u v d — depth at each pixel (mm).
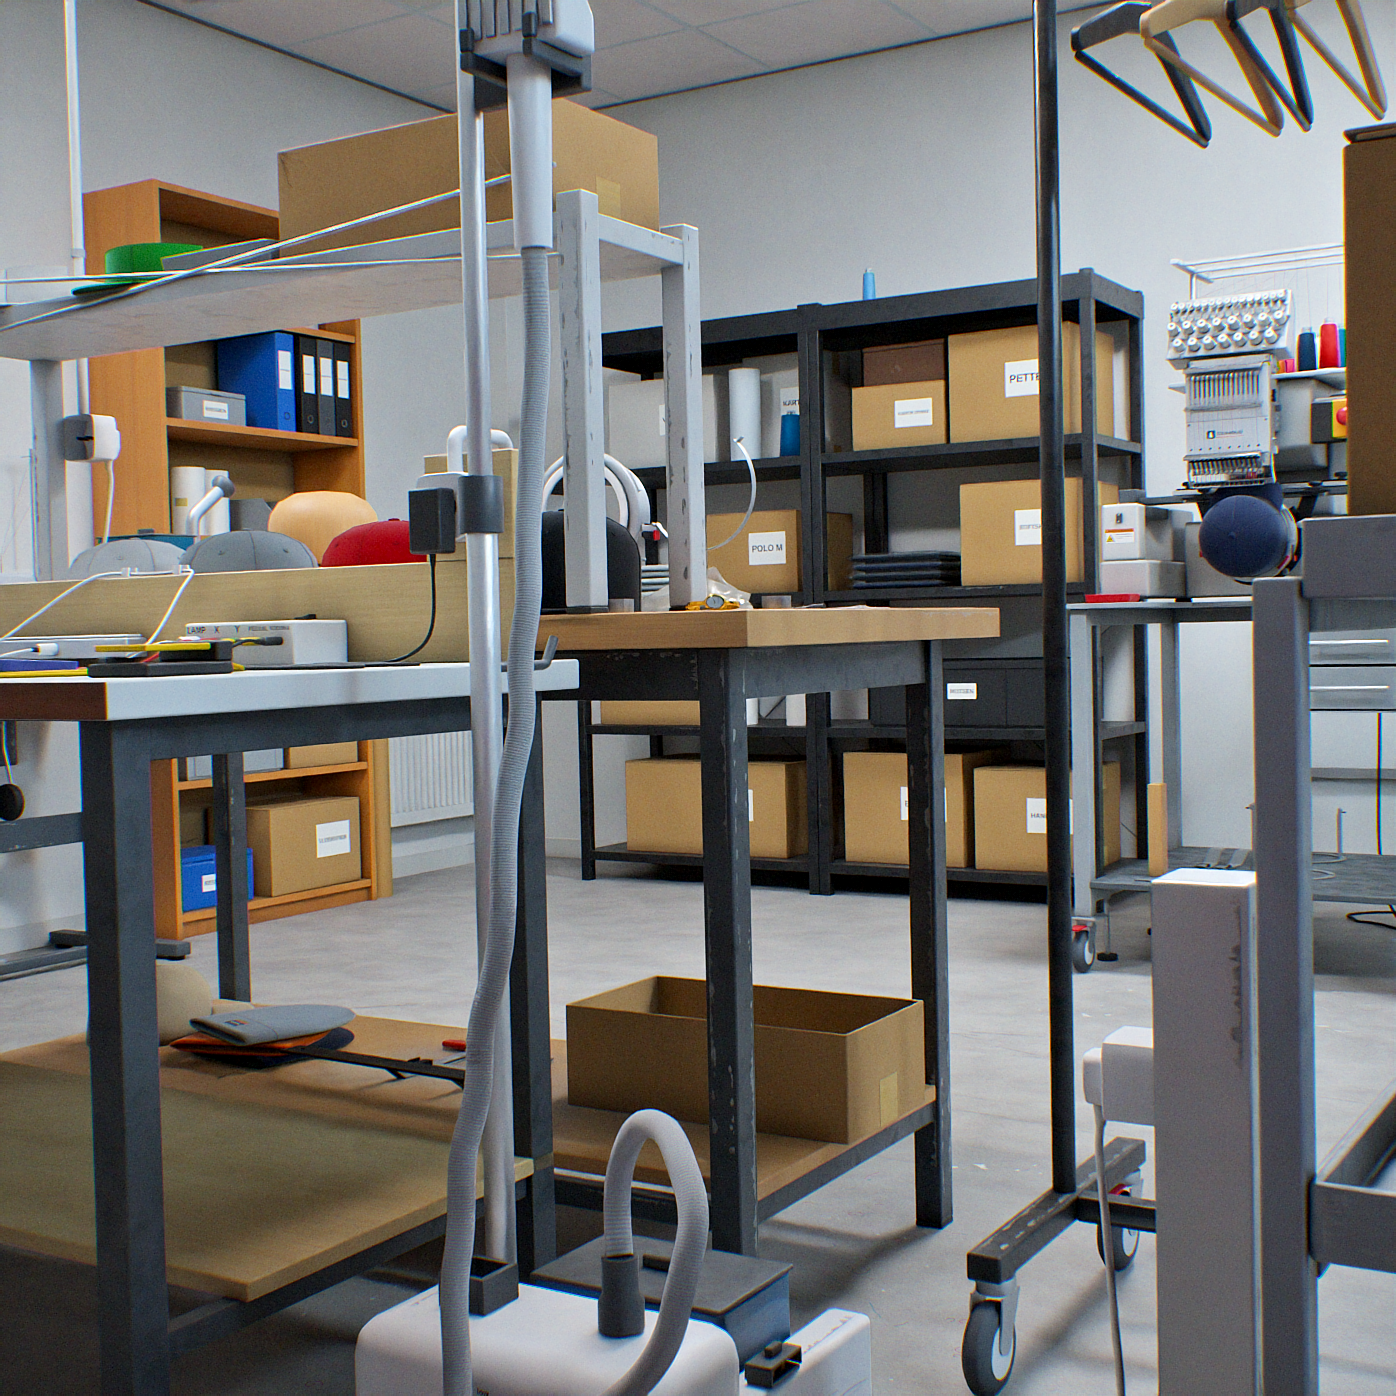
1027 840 5272
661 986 2584
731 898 1994
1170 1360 1457
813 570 5542
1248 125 5289
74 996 4249
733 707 1993
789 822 5719
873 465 5629
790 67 6034
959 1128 2964
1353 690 3878
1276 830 953
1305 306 5225
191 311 2407
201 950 4842
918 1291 2244
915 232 5852
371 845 5675
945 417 5410
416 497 1870
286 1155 1990
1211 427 4154
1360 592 926
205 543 2373
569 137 2054
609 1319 1427
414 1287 2298
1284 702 949
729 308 6224
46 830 4727
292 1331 2161
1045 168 2087
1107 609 4373
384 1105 2424
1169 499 4410
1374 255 959
